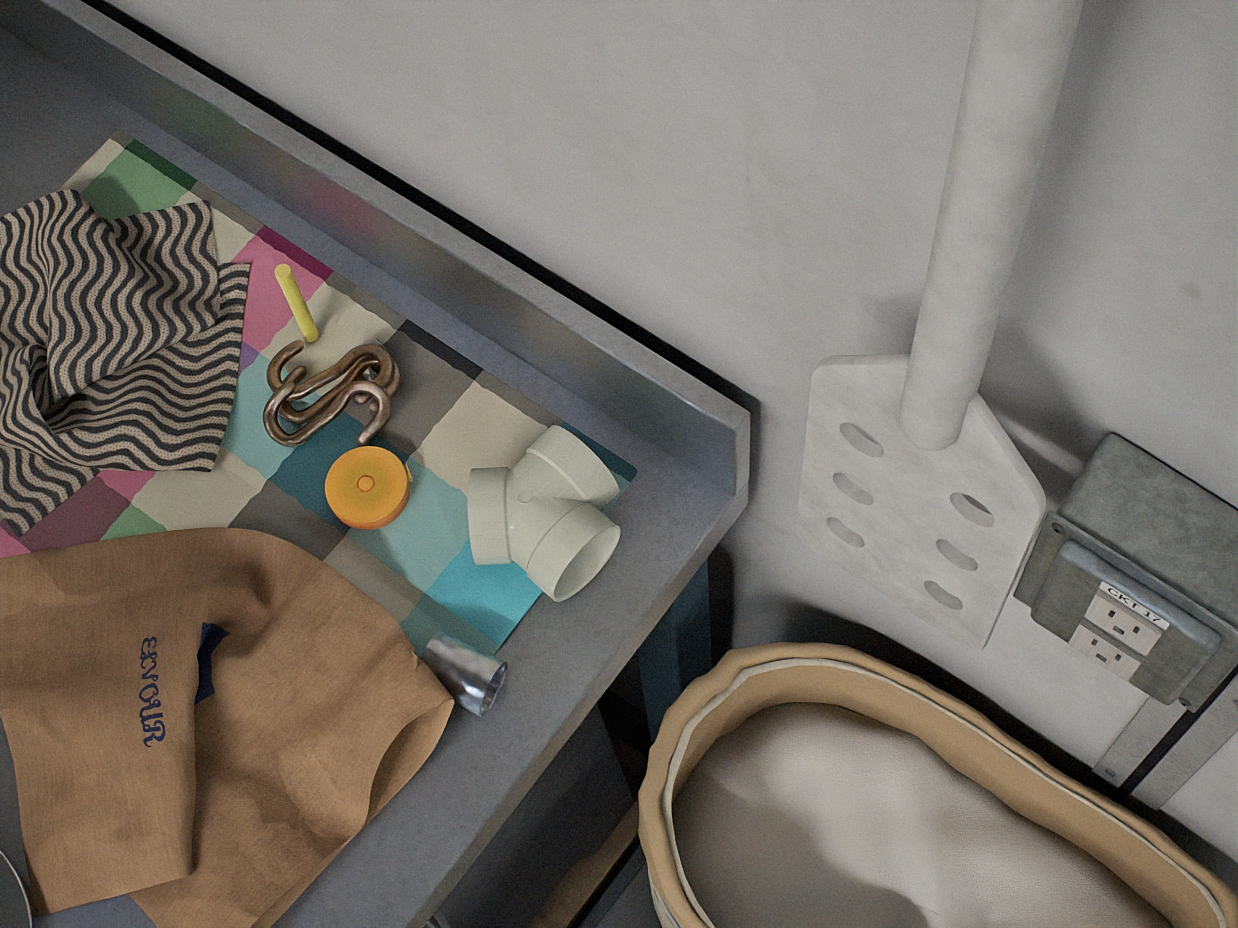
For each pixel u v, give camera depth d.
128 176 1.146
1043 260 0.670
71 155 1.158
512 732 0.977
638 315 0.975
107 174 1.148
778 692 1.183
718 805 1.186
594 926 1.665
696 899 1.162
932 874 1.156
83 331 1.065
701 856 1.174
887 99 0.651
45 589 1.023
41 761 0.979
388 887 0.944
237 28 1.005
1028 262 0.679
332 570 0.984
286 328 1.090
